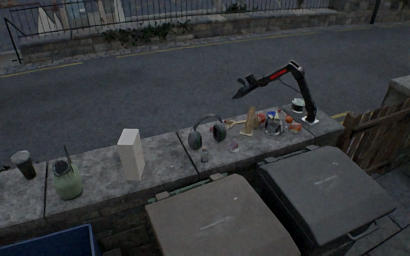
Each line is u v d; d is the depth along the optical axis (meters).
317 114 1.917
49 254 1.240
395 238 2.078
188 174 1.417
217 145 1.613
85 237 1.276
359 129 1.919
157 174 1.408
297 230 1.173
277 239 1.012
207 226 1.053
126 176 1.350
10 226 1.119
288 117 1.814
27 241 1.142
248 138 1.674
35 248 1.181
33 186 1.309
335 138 1.861
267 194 1.385
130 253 1.647
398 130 2.317
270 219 1.086
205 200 1.159
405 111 2.107
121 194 1.297
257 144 1.628
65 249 1.266
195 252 0.963
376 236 2.103
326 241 1.030
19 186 1.301
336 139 1.883
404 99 2.396
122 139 1.251
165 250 0.965
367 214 1.124
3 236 1.153
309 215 1.102
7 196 1.241
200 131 1.727
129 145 1.222
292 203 1.157
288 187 1.227
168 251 0.962
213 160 1.504
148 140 1.643
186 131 1.723
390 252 1.976
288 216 1.205
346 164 1.355
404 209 2.323
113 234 1.472
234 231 1.038
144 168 1.442
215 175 1.353
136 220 1.473
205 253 0.961
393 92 2.486
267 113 1.872
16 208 1.188
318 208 1.131
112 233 1.464
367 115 1.912
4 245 1.184
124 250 1.602
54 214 1.189
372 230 1.080
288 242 1.011
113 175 1.393
